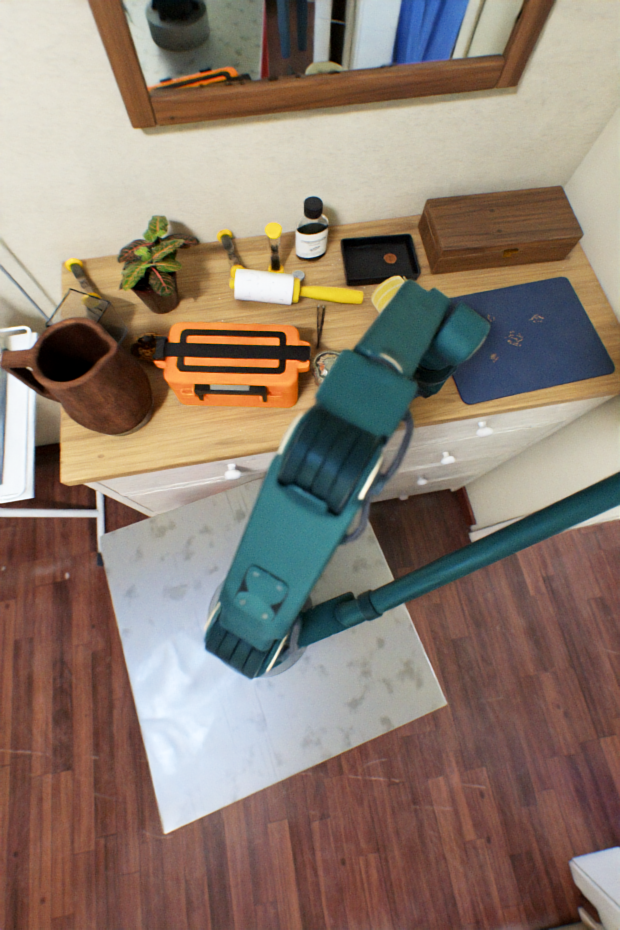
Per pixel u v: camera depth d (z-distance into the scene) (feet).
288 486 0.871
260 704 1.862
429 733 4.360
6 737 4.305
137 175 2.195
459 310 1.177
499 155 2.468
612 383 2.375
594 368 2.386
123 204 2.334
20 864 3.978
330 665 1.915
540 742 4.346
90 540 4.949
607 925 3.656
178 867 3.985
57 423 4.642
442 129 2.256
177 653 1.923
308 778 4.223
